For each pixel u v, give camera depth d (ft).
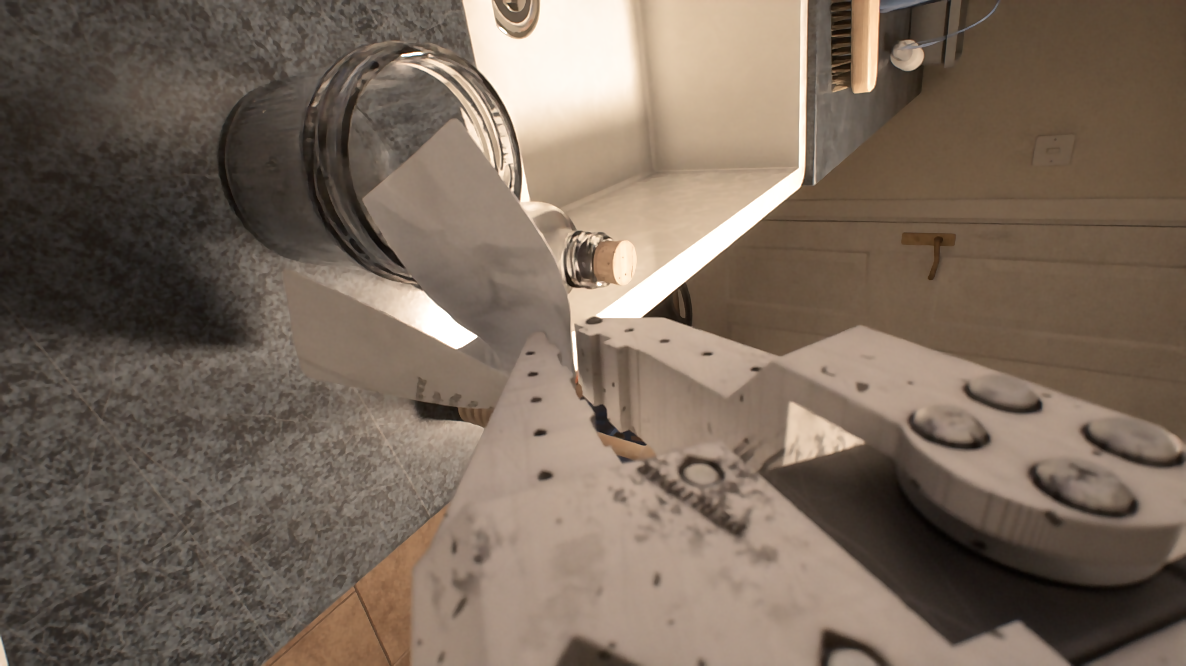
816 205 6.372
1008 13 4.802
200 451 0.562
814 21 2.202
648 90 2.614
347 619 4.149
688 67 2.466
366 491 0.730
